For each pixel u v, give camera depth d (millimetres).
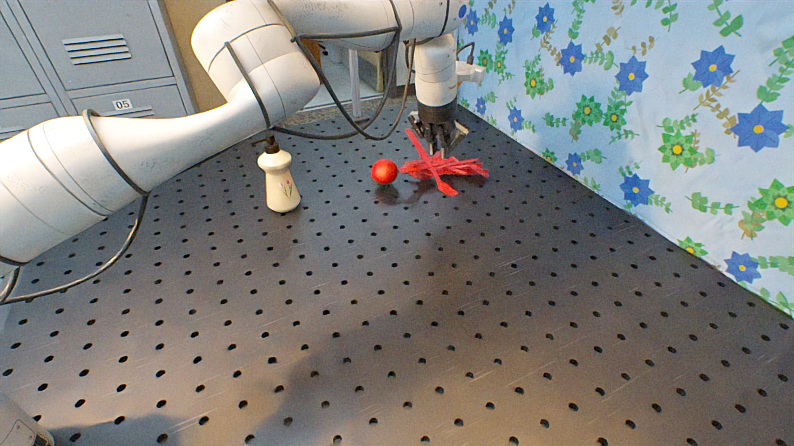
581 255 782
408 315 670
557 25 921
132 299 699
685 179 757
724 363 606
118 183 348
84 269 757
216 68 376
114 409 547
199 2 1373
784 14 568
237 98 372
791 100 588
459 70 734
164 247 804
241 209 903
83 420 536
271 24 380
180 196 943
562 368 593
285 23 384
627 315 669
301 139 1168
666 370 590
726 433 520
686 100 719
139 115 1143
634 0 751
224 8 363
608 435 519
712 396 559
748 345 623
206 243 813
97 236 831
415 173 979
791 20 563
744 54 624
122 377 584
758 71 612
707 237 753
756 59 611
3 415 441
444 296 702
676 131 750
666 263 764
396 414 541
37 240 337
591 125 914
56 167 321
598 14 825
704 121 701
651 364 604
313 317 667
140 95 1119
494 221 866
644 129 801
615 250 793
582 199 928
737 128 657
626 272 746
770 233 657
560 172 1021
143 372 590
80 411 545
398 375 585
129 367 597
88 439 517
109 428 528
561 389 568
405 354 612
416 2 521
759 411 542
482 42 1177
